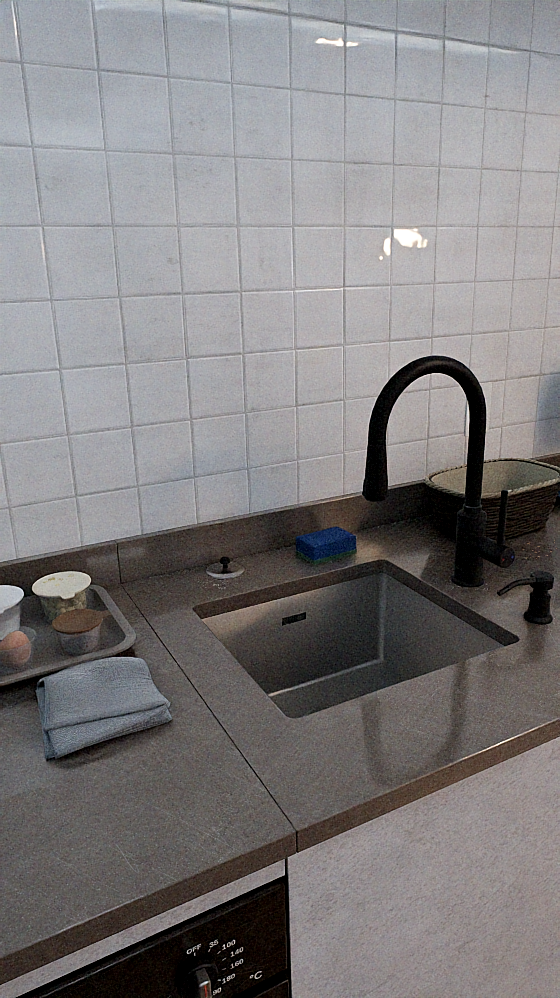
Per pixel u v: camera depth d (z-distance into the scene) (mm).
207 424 1262
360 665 1369
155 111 1080
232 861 662
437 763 779
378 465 1046
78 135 1040
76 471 1174
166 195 1121
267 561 1325
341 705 886
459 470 1497
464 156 1363
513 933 983
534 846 947
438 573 1254
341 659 1345
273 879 730
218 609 1185
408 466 1507
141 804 730
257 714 872
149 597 1192
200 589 1217
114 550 1222
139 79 1058
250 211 1193
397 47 1237
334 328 1331
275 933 742
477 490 1159
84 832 696
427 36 1258
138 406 1193
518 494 1344
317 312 1305
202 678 952
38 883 639
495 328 1517
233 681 943
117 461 1202
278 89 1159
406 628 1300
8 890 633
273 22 1127
